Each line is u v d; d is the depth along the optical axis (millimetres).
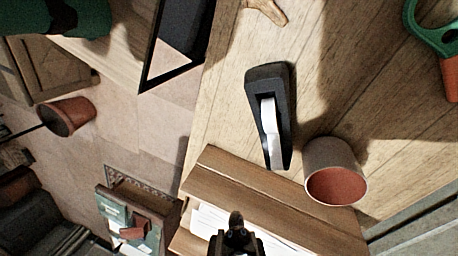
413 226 313
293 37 233
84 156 2199
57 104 1402
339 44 222
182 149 1604
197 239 447
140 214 757
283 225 276
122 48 513
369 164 293
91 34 478
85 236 3614
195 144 388
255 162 364
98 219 3266
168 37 847
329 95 256
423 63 208
